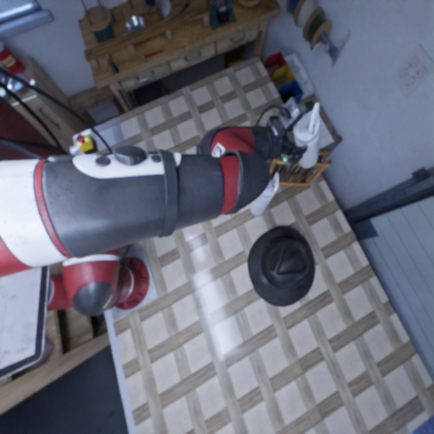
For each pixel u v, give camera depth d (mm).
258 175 260
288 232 828
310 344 736
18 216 126
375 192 1008
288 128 383
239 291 782
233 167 231
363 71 862
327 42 873
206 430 674
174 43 1144
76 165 149
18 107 1141
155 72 1237
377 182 978
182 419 682
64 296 426
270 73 1171
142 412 688
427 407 687
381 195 955
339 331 746
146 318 760
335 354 727
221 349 733
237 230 840
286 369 717
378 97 838
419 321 940
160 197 176
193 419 682
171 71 1297
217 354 729
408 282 926
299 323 753
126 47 1138
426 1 607
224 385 706
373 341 737
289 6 976
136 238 185
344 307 766
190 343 738
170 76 1763
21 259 137
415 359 722
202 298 776
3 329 310
